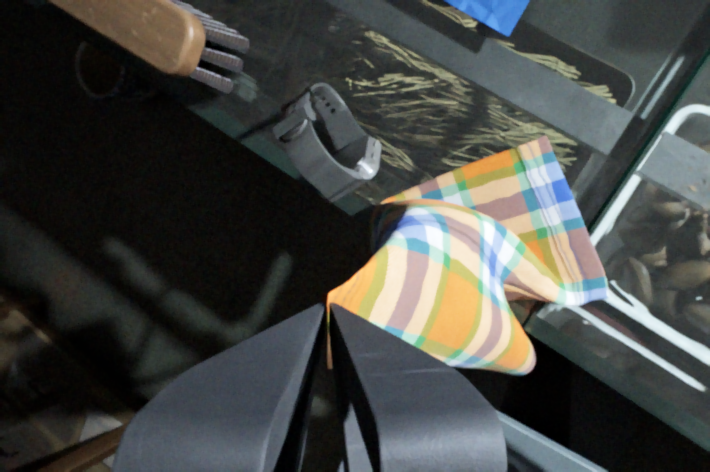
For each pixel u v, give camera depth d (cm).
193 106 152.1
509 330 26.7
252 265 152.4
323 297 14.3
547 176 29.4
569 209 29.3
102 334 177.9
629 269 44.1
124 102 160.8
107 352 178.2
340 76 50.3
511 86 30.9
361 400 8.4
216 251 156.3
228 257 155.0
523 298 29.7
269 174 146.2
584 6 60.1
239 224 152.0
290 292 149.1
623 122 29.1
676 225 43.2
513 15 29.1
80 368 168.1
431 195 32.0
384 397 7.8
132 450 6.3
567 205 29.3
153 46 30.2
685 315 43.2
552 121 30.4
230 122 148.4
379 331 11.3
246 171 148.7
